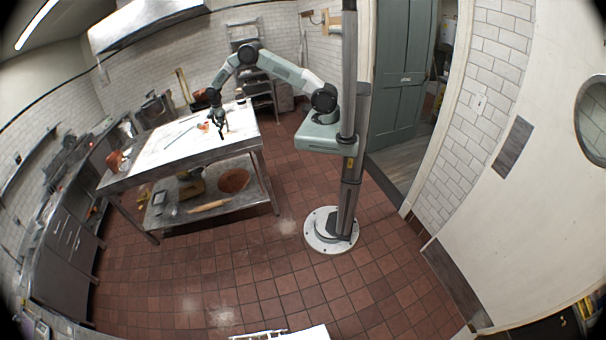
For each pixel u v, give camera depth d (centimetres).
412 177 194.2
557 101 21.3
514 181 49.3
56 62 72.3
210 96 86.1
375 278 120.2
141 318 84.6
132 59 195.0
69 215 85.2
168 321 90.1
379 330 89.3
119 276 109.7
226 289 119.1
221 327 94.9
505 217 54.9
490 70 52.6
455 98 78.4
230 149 110.0
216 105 91.9
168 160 102.7
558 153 25.2
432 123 283.3
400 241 140.4
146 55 204.2
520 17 23.9
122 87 212.6
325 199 183.1
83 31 104.6
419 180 127.1
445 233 99.5
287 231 159.1
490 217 64.4
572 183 18.6
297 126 293.7
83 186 144.1
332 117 80.6
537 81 27.9
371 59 156.4
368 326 93.1
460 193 91.7
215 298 112.5
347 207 111.1
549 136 28.6
